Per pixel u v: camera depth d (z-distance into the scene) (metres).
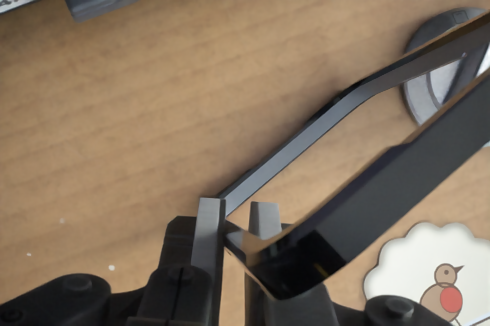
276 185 0.260
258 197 0.259
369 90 0.253
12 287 0.248
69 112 0.252
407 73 0.214
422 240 0.266
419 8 0.269
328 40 0.264
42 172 0.250
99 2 0.219
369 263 0.264
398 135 0.267
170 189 0.255
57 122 0.251
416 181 0.096
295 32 0.262
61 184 0.251
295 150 0.259
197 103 0.257
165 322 0.106
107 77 0.253
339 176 0.263
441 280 0.267
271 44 0.261
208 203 0.164
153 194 0.255
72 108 0.252
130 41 0.255
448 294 0.267
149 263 0.254
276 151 0.255
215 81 0.258
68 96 0.252
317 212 0.096
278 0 0.262
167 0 0.257
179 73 0.257
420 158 0.096
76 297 0.120
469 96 0.097
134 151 0.254
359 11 0.266
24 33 0.250
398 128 0.267
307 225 0.095
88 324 0.118
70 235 0.251
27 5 0.250
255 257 0.102
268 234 0.151
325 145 0.263
